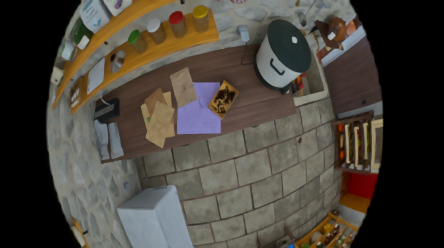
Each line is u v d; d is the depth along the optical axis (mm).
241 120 1127
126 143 1110
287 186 1922
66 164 511
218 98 1111
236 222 1886
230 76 1152
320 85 1277
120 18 349
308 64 738
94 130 1085
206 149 1963
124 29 580
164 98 1135
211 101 1118
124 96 1140
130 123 1122
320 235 1462
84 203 632
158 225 1068
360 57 843
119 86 1148
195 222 1884
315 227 1840
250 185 1933
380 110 560
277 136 1983
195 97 1136
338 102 1797
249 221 1885
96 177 966
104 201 979
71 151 630
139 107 1133
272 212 1894
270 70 906
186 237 1675
